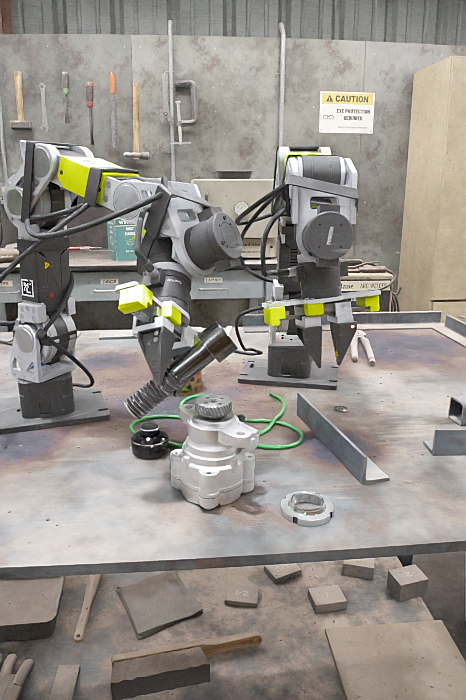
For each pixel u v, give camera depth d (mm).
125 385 991
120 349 1210
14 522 583
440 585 1732
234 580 1419
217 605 1332
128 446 759
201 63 2789
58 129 2814
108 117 2820
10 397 907
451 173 2613
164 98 2785
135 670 1094
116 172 684
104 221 602
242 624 1272
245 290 2491
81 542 551
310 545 548
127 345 1241
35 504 617
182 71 2791
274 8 2940
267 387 983
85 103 2791
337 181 696
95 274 2408
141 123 2843
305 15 2964
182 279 649
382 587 1390
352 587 1391
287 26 2992
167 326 605
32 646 1201
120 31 2931
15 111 2770
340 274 734
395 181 3048
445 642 1198
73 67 2738
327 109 2907
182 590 1371
